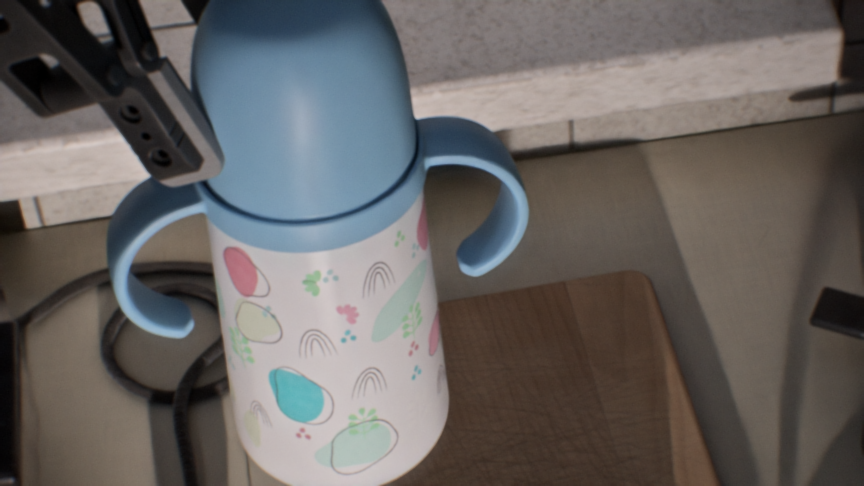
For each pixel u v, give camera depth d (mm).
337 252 627
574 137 1235
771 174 1218
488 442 1075
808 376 1115
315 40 593
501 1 1132
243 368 670
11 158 1080
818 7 1114
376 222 625
